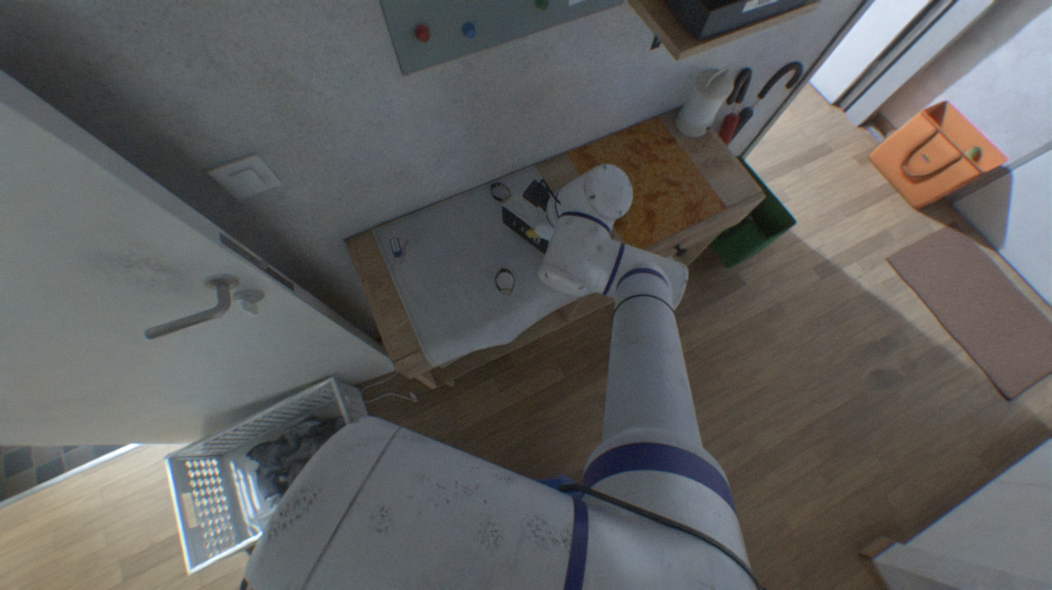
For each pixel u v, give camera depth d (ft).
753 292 6.244
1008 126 5.947
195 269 2.214
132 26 1.628
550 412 5.519
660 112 4.012
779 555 5.025
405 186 3.219
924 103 6.718
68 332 2.308
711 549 0.734
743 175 3.796
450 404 5.508
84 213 1.658
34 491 4.970
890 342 6.042
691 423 1.137
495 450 5.327
